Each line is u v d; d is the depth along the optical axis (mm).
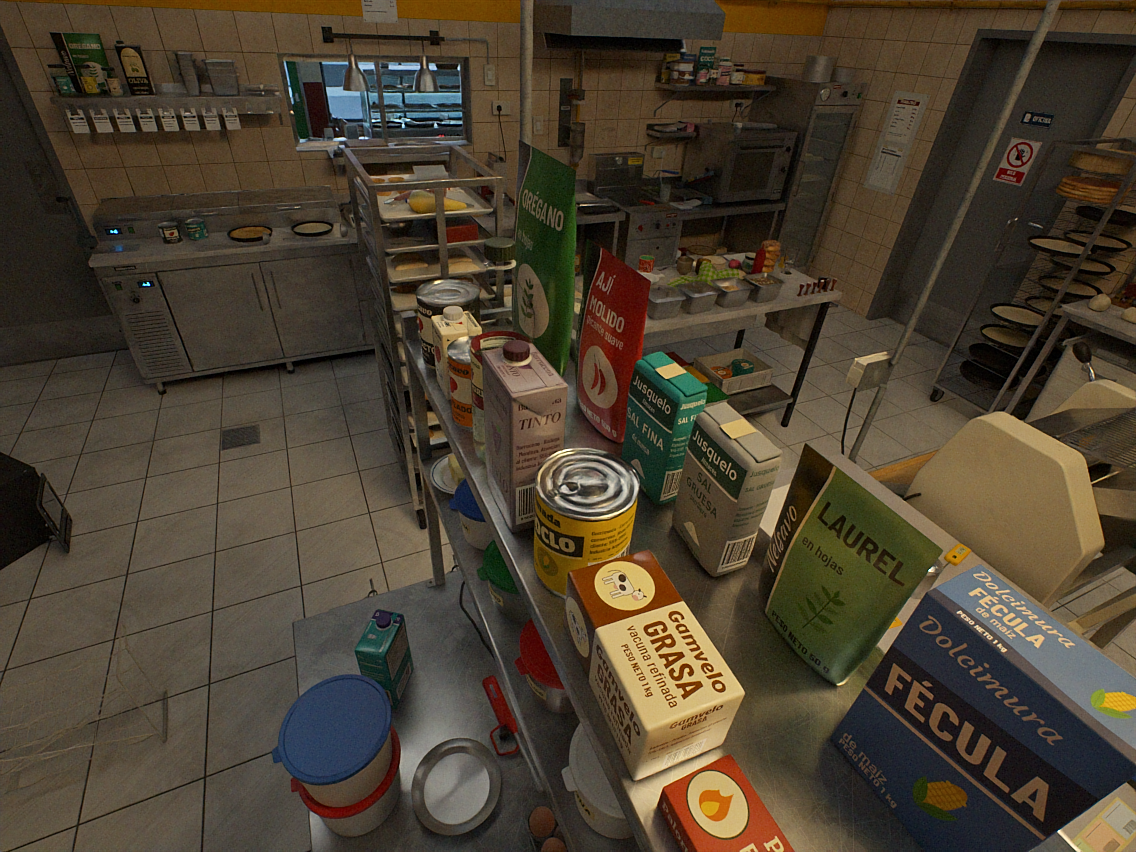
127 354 3992
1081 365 3061
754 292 2880
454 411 798
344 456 3181
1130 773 281
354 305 3734
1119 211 3281
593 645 466
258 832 1725
